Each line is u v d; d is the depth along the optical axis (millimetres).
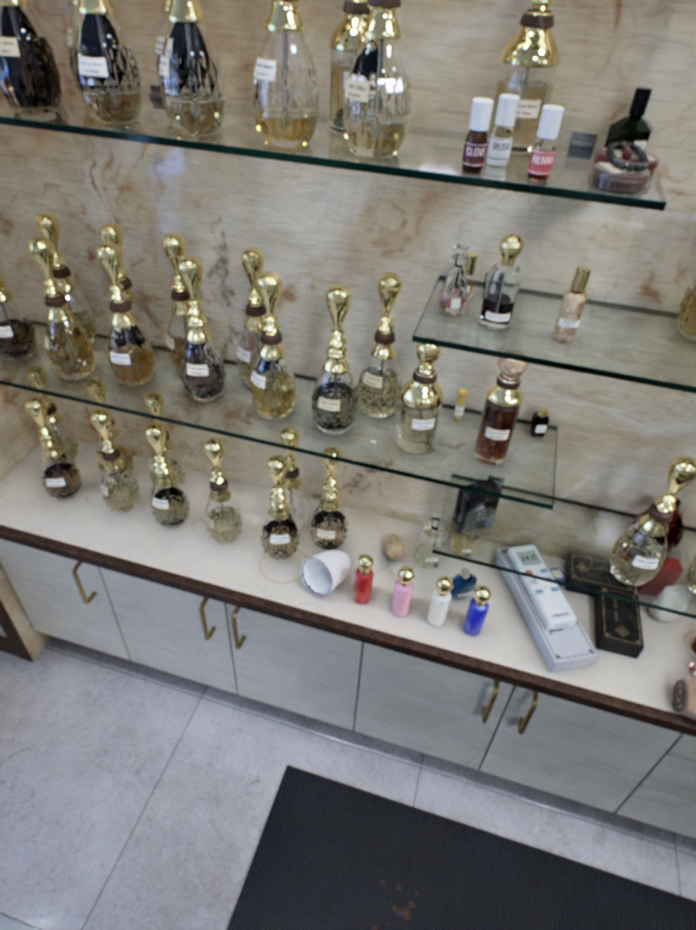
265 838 1372
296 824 1396
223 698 1625
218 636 1386
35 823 1378
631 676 1098
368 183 940
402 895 1300
